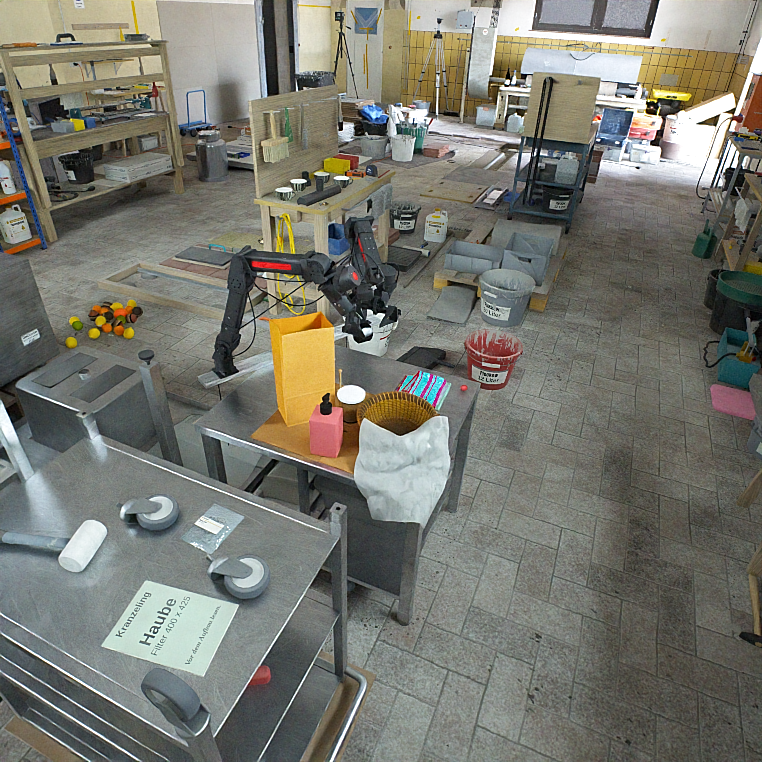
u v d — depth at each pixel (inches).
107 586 42.77
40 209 169.64
